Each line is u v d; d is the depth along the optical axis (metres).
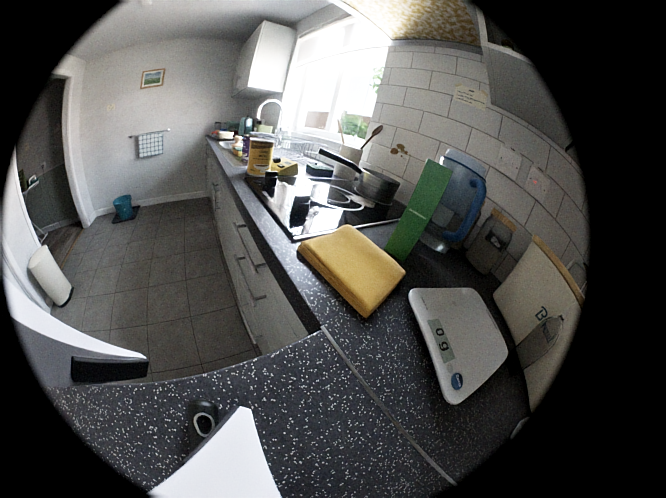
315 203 0.375
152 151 1.458
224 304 1.062
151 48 0.624
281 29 0.740
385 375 0.112
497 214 0.236
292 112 1.325
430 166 0.184
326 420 0.079
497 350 0.093
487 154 0.269
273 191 0.388
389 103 0.520
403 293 0.203
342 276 0.194
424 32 0.175
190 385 0.082
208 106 1.560
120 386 0.052
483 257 0.277
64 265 0.652
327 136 1.105
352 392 0.100
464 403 0.064
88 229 1.143
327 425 0.076
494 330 0.123
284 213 0.309
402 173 0.577
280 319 0.372
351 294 0.178
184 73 1.116
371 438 0.063
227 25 0.724
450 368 0.093
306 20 0.656
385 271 0.211
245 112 1.842
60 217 0.874
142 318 0.771
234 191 0.389
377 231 0.339
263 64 0.948
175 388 0.075
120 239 1.228
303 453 0.055
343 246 0.244
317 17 0.566
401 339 0.145
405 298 0.196
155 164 1.625
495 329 0.124
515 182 0.197
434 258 0.299
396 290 0.206
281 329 0.381
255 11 0.550
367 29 0.406
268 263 0.251
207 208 2.030
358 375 0.112
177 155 1.734
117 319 0.672
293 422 0.077
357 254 0.234
